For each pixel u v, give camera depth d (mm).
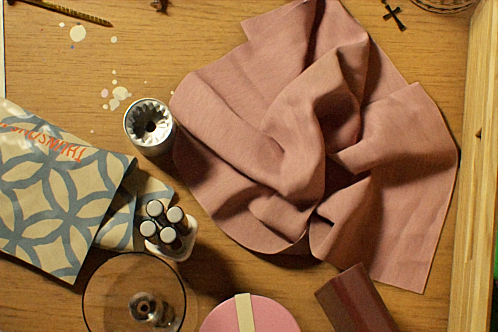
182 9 908
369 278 784
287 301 868
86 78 901
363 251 872
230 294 870
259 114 891
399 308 866
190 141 889
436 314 864
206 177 884
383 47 899
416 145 862
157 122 865
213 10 907
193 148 888
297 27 883
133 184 880
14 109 894
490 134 775
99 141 892
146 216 878
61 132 892
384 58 896
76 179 860
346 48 870
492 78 782
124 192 877
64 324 869
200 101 873
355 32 894
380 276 869
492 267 762
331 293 798
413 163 881
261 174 848
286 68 885
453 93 892
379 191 879
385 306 782
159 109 863
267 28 890
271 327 768
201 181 883
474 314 757
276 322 768
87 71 902
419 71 896
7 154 863
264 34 891
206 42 903
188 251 835
